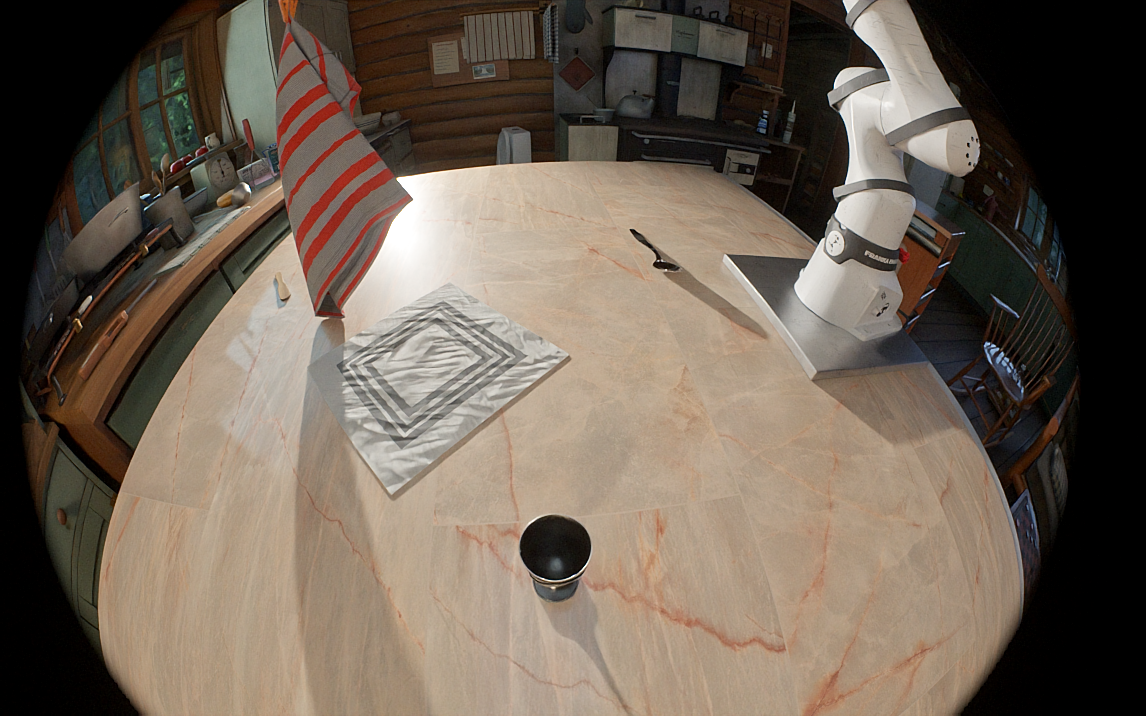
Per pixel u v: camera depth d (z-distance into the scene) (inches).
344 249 15.13
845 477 11.84
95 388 10.83
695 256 23.52
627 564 10.49
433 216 29.47
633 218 27.90
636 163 40.90
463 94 73.49
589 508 11.86
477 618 9.41
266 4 24.04
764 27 56.56
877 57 52.23
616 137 63.33
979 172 60.95
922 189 64.82
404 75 67.17
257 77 34.71
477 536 11.23
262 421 14.44
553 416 14.54
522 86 73.36
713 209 30.21
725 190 34.79
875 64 54.62
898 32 4.86
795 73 126.27
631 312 19.07
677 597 9.65
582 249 24.03
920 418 13.41
